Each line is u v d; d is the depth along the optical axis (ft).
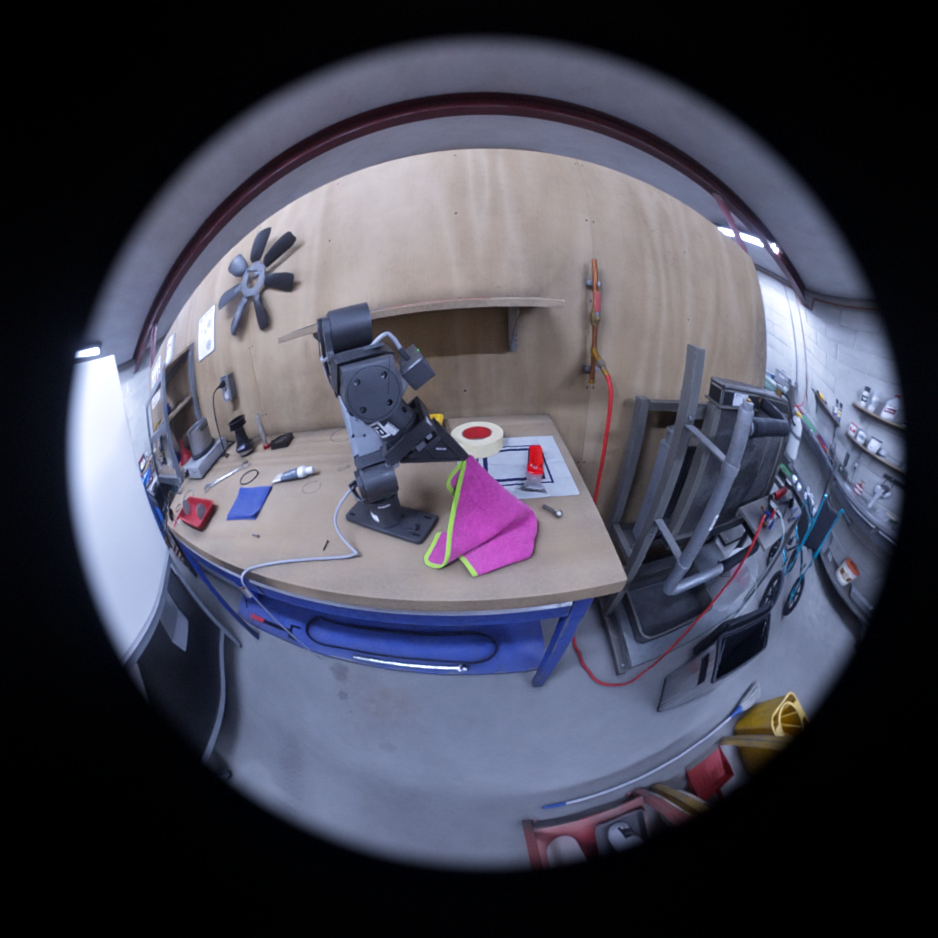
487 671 2.738
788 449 2.142
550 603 1.394
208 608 2.694
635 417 3.014
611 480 3.704
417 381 1.031
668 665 2.683
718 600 2.931
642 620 3.330
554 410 3.172
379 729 2.103
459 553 1.535
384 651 2.916
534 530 1.656
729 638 1.683
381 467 1.541
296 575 1.380
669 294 2.437
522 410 3.161
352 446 1.544
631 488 3.800
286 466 2.447
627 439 3.392
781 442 2.247
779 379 5.477
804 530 1.671
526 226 2.145
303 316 2.445
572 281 2.452
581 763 1.316
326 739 1.363
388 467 1.553
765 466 2.441
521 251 2.295
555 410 3.172
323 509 1.923
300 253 2.023
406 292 2.464
